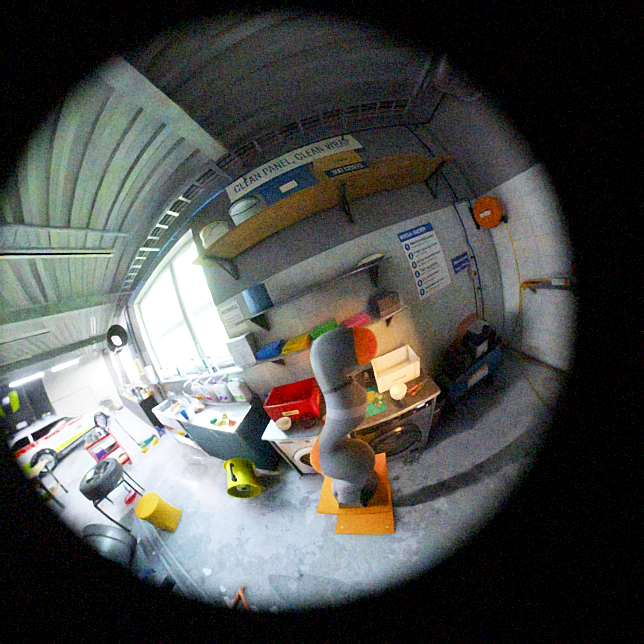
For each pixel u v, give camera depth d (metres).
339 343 0.426
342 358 0.413
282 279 1.359
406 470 0.482
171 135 0.606
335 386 0.398
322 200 0.965
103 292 1.993
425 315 0.991
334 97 0.548
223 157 0.970
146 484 0.686
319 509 0.265
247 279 1.455
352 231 1.113
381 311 0.926
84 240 0.818
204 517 0.447
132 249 1.855
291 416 1.016
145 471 0.939
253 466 1.155
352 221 1.068
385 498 0.190
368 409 0.770
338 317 1.267
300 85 0.422
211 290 1.600
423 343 1.023
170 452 1.567
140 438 1.921
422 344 1.028
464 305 0.780
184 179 1.319
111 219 0.962
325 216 1.156
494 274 0.513
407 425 0.591
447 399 0.651
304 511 0.513
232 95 0.442
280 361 1.410
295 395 1.291
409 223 0.909
